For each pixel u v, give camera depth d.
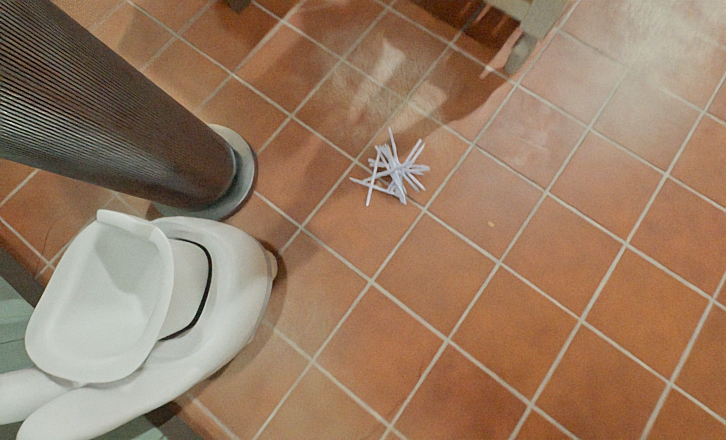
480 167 0.675
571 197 0.657
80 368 0.311
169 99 0.462
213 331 0.423
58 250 0.649
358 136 0.695
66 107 0.325
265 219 0.657
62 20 0.307
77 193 0.677
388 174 0.650
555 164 0.674
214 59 0.747
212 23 0.770
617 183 0.663
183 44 0.757
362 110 0.710
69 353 0.320
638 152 0.677
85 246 0.351
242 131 0.703
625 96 0.708
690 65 0.723
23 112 0.287
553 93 0.712
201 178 0.543
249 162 0.663
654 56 0.730
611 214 0.648
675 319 0.600
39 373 0.323
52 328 0.335
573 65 0.728
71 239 0.656
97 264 0.370
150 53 0.753
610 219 0.646
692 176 0.664
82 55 0.319
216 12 0.777
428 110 0.707
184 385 0.387
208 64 0.744
